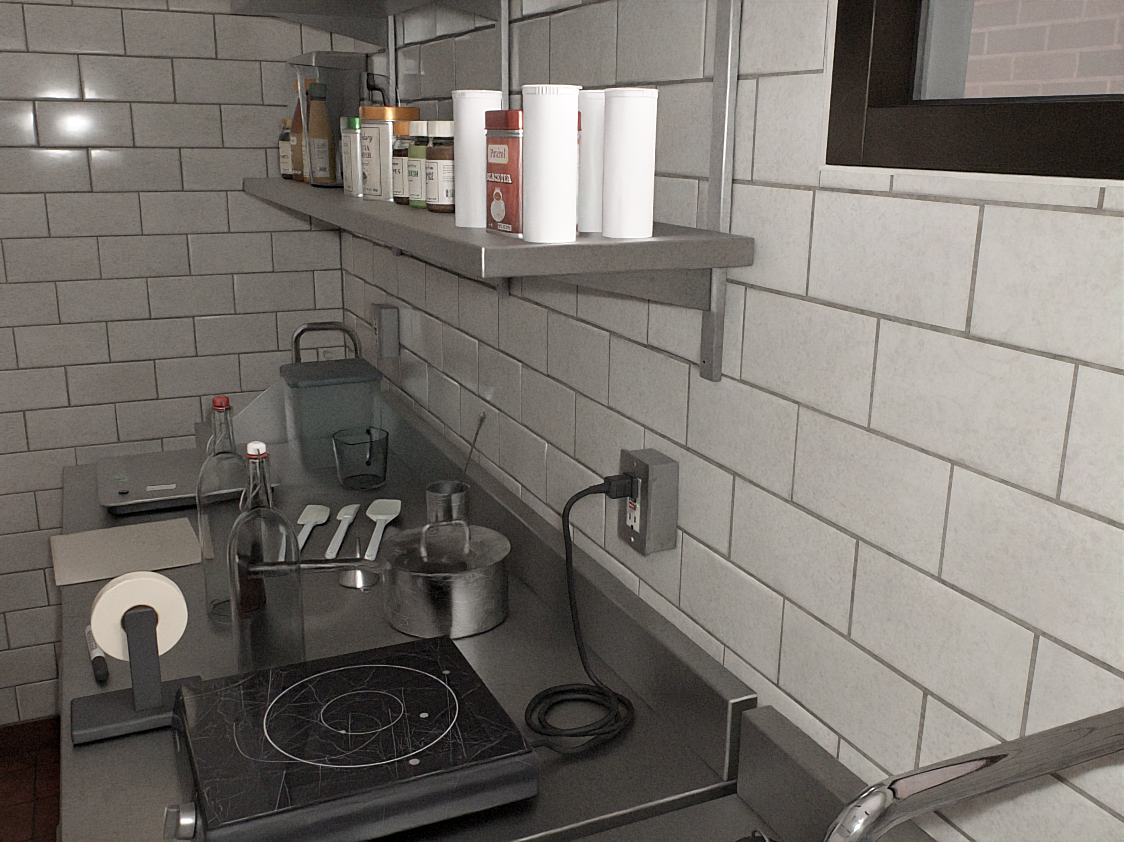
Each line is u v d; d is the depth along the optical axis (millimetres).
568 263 950
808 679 1046
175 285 2589
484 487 1768
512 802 1083
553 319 1530
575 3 1364
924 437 864
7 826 2455
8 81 2337
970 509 826
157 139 2491
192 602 1555
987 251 785
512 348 1690
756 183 1045
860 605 961
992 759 522
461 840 1041
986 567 817
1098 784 743
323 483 2084
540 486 1641
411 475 2139
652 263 986
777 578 1078
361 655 1270
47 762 2704
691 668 1180
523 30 1525
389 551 1483
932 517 866
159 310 2588
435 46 1888
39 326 2488
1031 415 763
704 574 1210
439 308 2021
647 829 1060
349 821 1007
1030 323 756
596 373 1417
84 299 2512
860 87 899
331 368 2214
